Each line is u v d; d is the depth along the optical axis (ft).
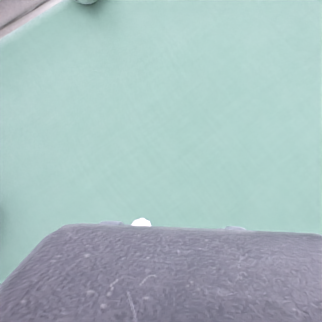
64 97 1.116
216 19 1.171
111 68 1.136
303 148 1.095
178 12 1.174
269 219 1.055
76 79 1.127
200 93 1.124
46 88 1.121
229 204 1.062
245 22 1.170
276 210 1.060
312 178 1.078
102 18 1.160
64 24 1.141
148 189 1.068
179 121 1.107
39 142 1.090
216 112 1.113
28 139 1.092
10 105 1.111
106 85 1.126
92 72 1.132
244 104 1.119
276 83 1.133
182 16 1.172
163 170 1.079
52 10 1.130
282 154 1.091
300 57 1.150
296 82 1.134
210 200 1.064
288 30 1.167
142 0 1.177
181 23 1.167
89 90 1.121
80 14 1.149
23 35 1.116
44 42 1.131
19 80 1.122
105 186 1.068
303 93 1.128
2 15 3.761
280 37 1.162
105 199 1.061
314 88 1.131
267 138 1.100
